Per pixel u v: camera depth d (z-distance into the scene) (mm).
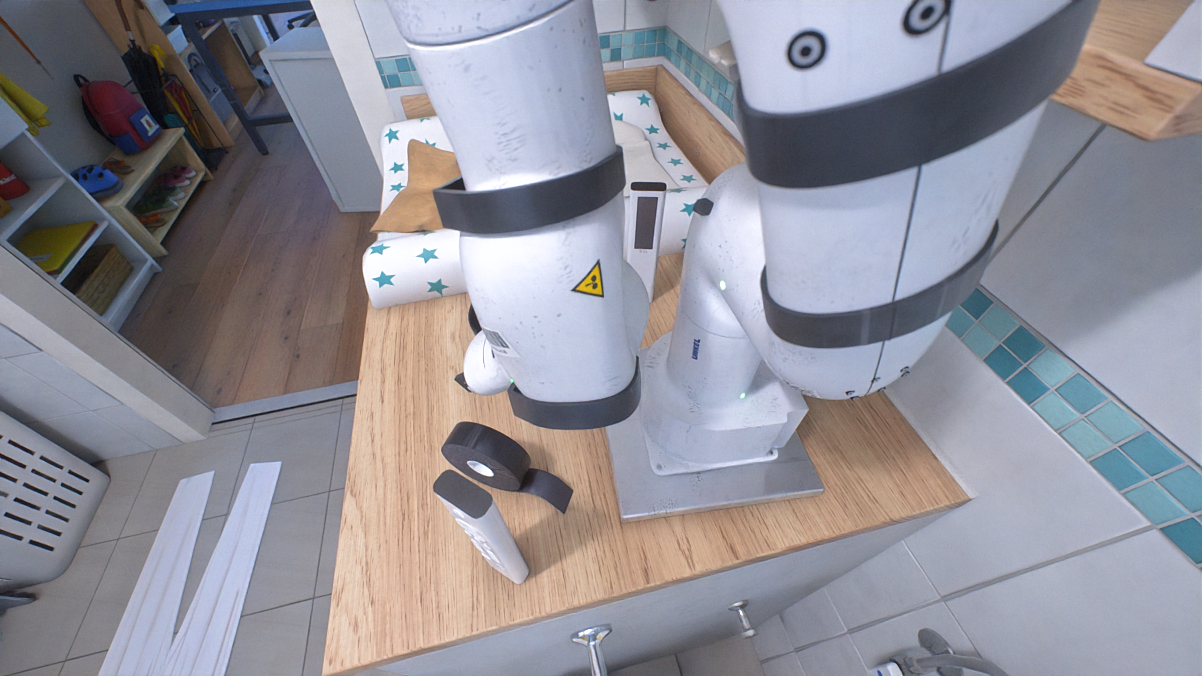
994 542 423
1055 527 368
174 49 2558
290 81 1930
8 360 1126
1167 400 287
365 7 776
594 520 430
